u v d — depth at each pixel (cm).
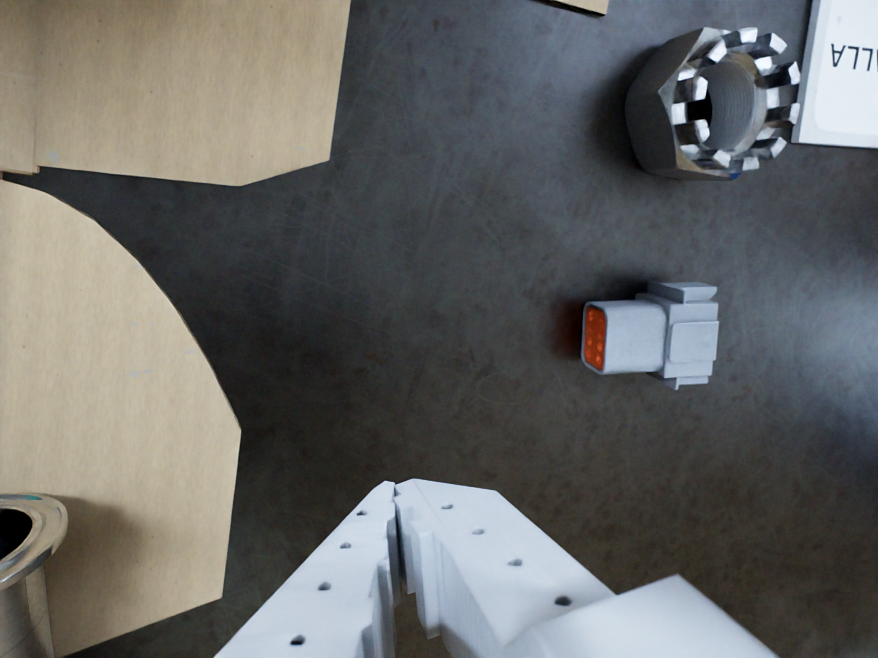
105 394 17.1
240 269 18.0
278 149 17.4
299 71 17.2
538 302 21.6
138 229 16.9
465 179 19.8
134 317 17.0
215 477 18.6
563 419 22.9
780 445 27.2
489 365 21.4
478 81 19.3
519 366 21.9
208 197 17.3
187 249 17.4
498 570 7.7
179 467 18.2
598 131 21.1
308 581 7.9
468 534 8.7
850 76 23.8
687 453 25.4
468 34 18.9
